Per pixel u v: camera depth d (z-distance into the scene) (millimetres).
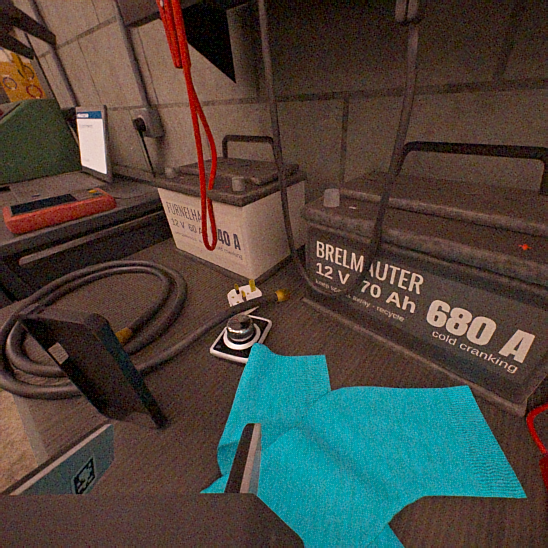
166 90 784
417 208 283
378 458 234
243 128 667
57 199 631
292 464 227
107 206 648
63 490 106
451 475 221
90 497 74
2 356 350
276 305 417
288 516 203
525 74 335
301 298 429
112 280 503
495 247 217
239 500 73
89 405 292
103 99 1048
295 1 459
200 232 481
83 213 619
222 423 268
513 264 202
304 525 198
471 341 256
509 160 382
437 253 236
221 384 305
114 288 480
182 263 543
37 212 568
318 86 502
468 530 194
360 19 414
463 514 202
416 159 456
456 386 282
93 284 495
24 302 423
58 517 68
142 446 254
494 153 288
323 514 203
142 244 713
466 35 351
